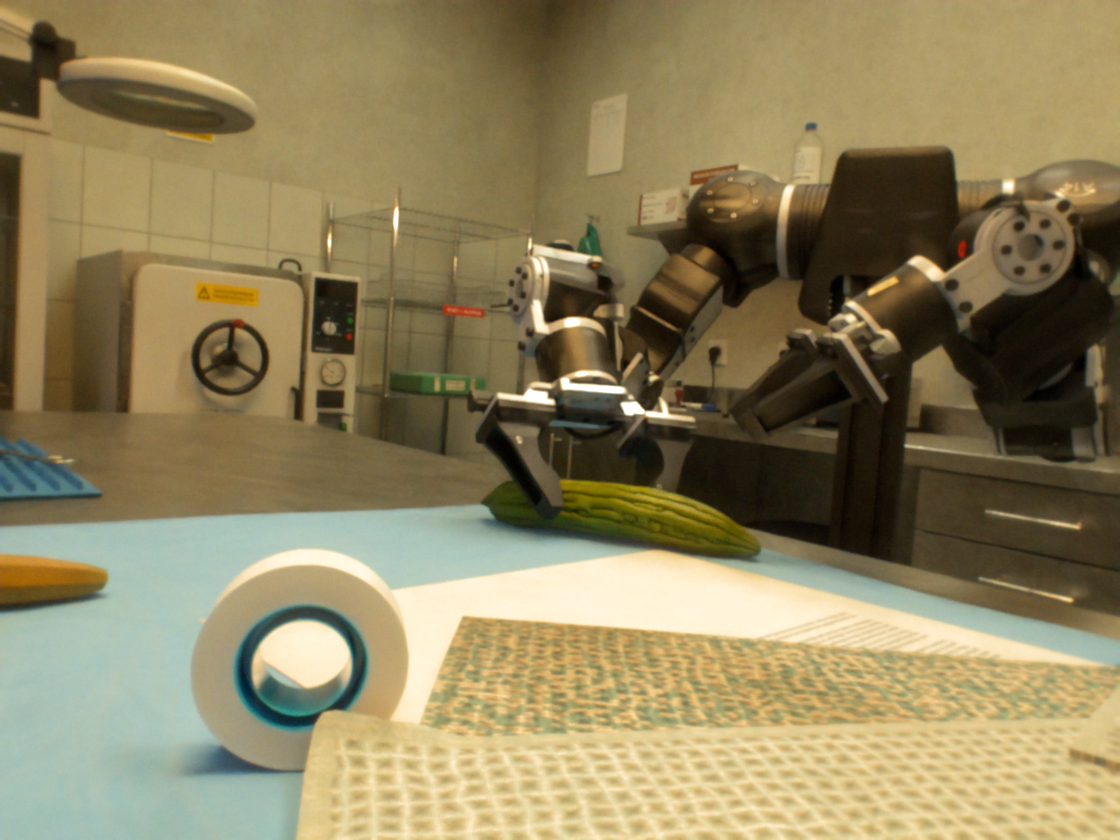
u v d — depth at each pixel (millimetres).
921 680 339
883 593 493
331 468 846
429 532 571
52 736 249
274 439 1069
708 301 886
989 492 1736
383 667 241
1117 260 792
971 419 2359
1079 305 581
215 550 481
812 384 536
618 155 3482
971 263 525
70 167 2783
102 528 516
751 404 595
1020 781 250
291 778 234
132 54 2867
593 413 630
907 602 476
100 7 2799
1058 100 2219
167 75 893
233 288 2451
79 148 2794
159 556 460
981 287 527
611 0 3537
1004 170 2318
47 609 361
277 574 232
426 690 300
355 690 244
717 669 334
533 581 460
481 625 368
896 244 823
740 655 353
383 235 3474
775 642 374
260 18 3108
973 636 417
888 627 421
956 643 403
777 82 2892
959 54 2418
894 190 822
